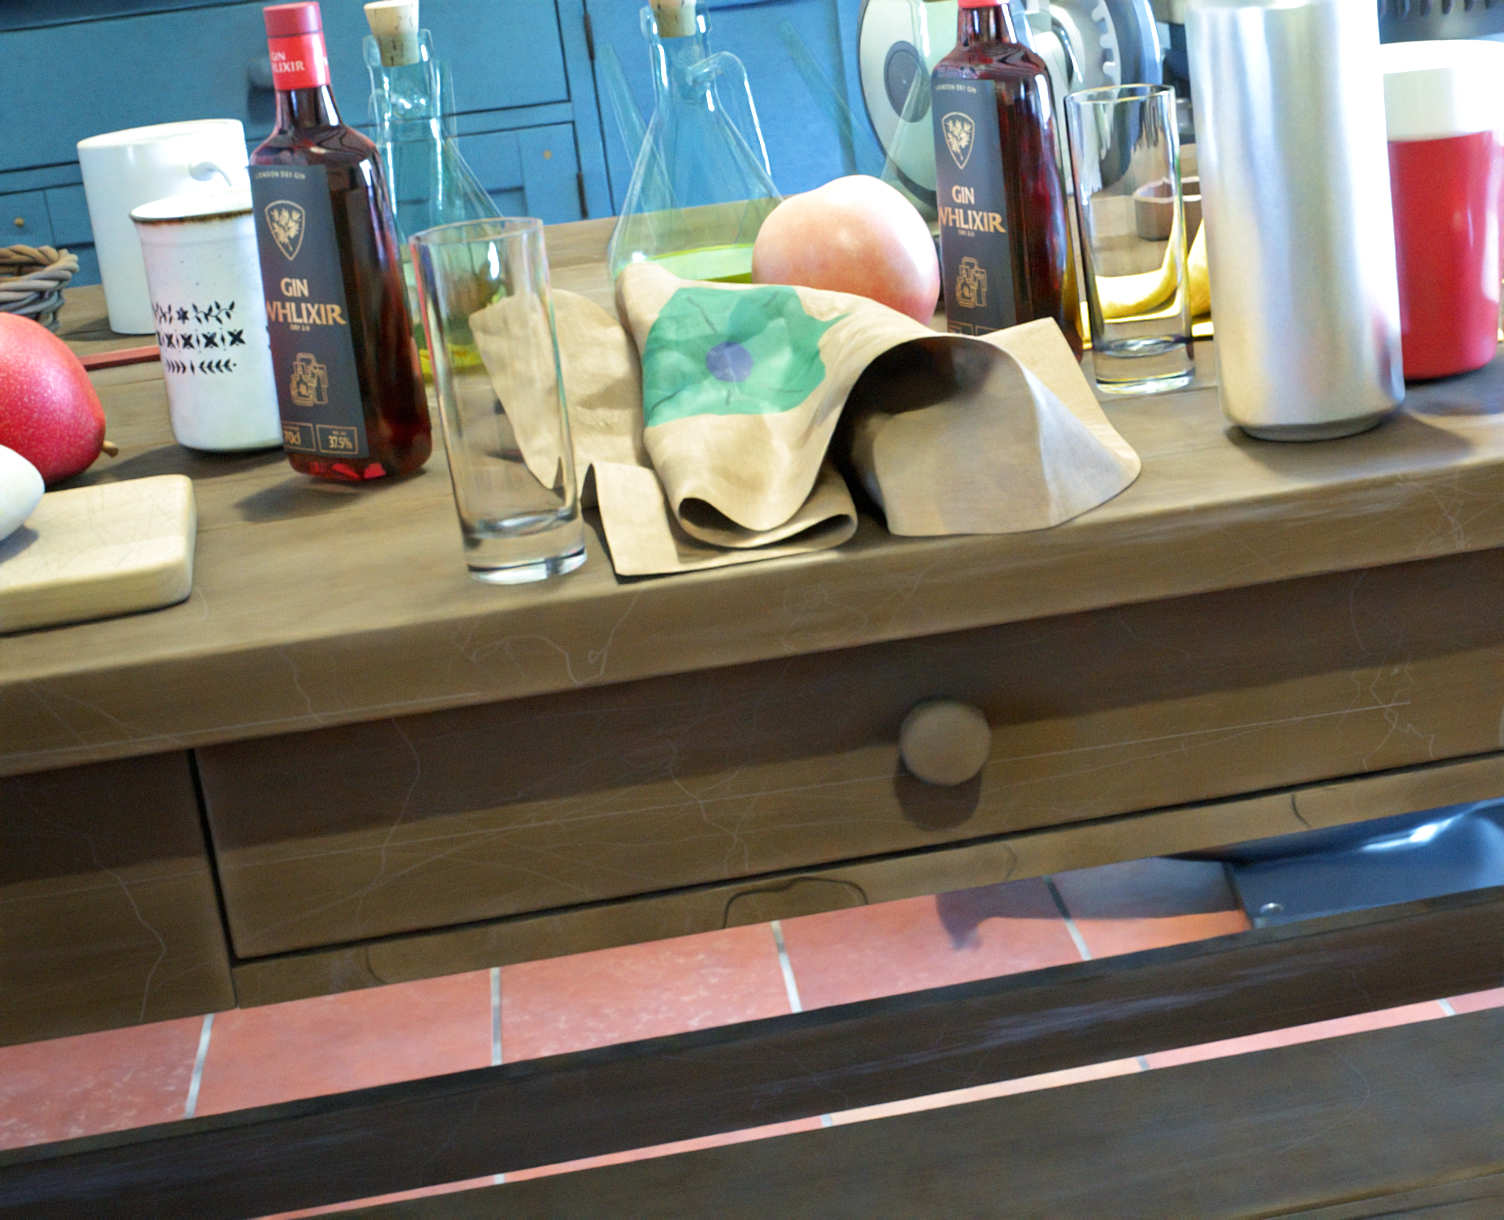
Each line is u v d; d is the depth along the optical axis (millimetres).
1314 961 1839
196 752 992
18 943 994
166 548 983
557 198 2891
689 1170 1231
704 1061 1761
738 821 1040
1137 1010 1819
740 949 2622
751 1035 1767
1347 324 1026
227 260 1156
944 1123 1252
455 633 936
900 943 2603
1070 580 977
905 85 1572
